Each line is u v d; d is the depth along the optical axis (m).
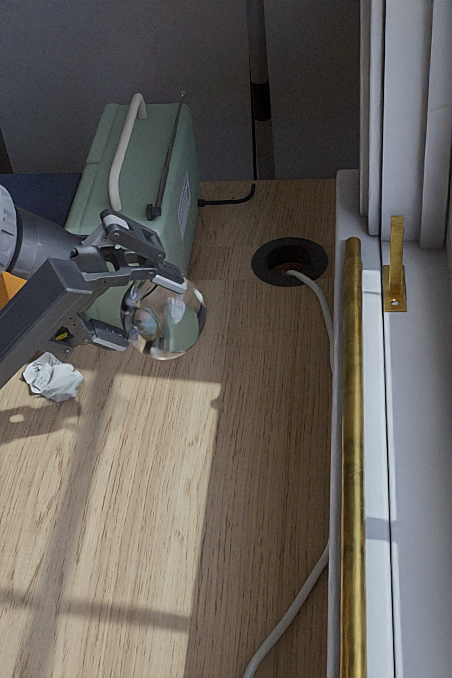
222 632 0.791
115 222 0.755
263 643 0.766
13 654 0.794
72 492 0.907
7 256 0.698
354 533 0.637
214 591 0.819
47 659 0.788
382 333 0.792
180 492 0.896
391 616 0.611
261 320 1.051
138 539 0.863
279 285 1.087
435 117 0.769
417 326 0.791
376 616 0.610
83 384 1.007
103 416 0.972
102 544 0.863
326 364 0.995
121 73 1.624
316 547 0.840
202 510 0.879
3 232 0.696
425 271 0.838
